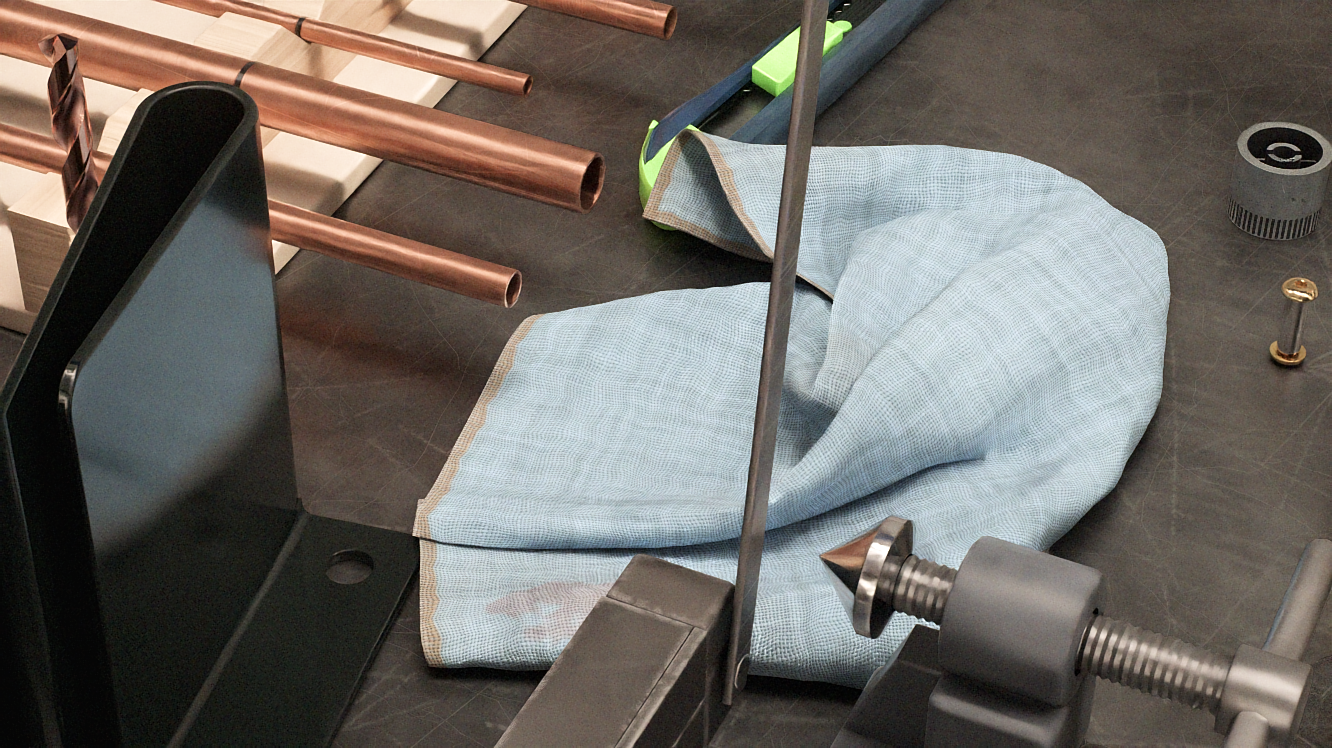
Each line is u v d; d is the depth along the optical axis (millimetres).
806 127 458
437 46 780
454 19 792
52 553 521
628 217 731
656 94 778
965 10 815
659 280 709
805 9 444
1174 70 790
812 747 581
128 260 557
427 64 730
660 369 673
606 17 747
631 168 749
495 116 768
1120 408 650
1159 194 741
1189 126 767
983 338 641
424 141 683
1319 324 697
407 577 616
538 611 596
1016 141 761
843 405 624
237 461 585
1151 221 732
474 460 651
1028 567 518
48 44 608
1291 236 724
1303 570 533
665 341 678
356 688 590
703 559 623
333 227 662
